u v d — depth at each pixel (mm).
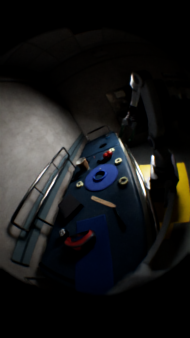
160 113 211
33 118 811
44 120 985
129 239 220
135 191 397
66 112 1695
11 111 534
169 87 868
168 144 1345
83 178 743
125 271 93
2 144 441
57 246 306
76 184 690
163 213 304
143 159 1527
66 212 461
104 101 1614
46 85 1198
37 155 757
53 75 1291
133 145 2088
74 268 167
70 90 1543
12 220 278
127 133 1493
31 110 798
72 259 218
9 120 516
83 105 1737
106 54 807
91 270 144
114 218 340
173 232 344
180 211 225
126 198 394
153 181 333
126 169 559
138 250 158
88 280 90
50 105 1205
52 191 750
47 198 668
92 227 348
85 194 575
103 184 557
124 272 90
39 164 748
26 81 697
